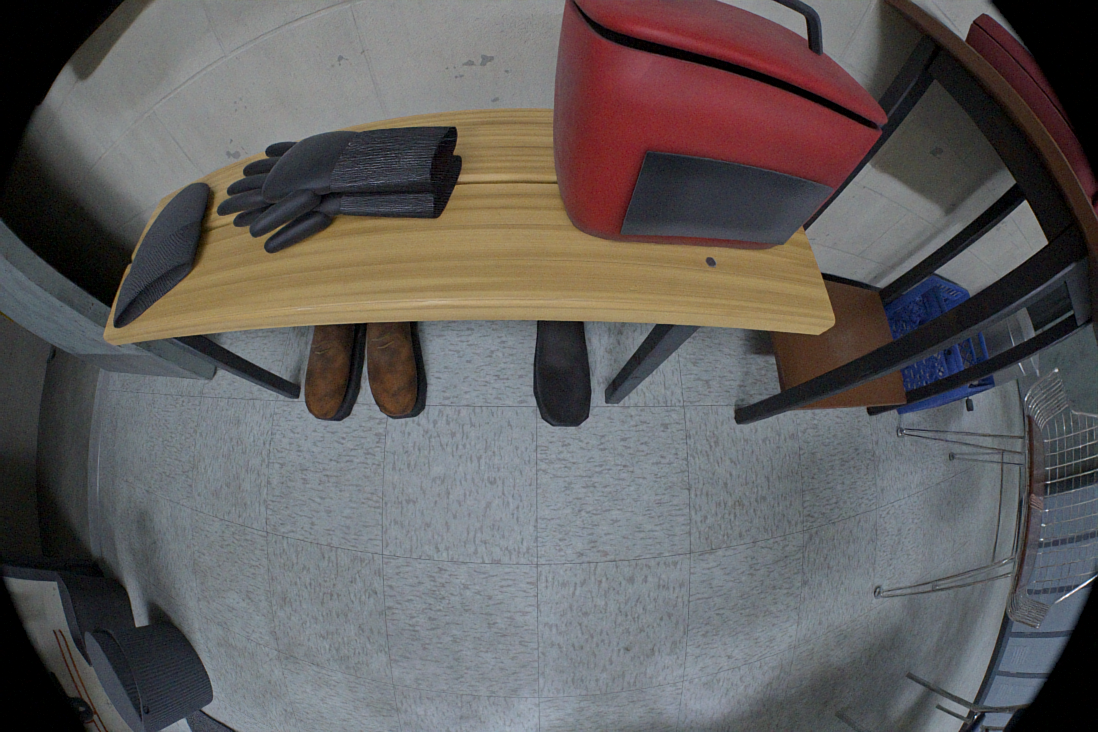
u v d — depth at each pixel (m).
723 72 0.123
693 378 0.723
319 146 0.237
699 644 0.563
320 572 0.569
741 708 0.506
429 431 0.668
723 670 0.542
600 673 0.544
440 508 0.628
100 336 0.325
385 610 0.560
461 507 0.630
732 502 0.652
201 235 0.282
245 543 0.565
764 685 0.522
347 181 0.234
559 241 0.284
